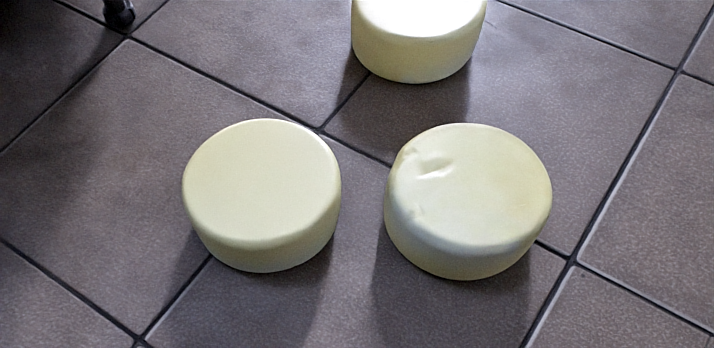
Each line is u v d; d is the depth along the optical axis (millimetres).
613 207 438
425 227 374
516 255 387
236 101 506
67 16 568
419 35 447
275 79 514
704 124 467
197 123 497
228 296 424
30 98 523
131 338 414
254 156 407
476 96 492
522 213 374
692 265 414
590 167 455
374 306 413
